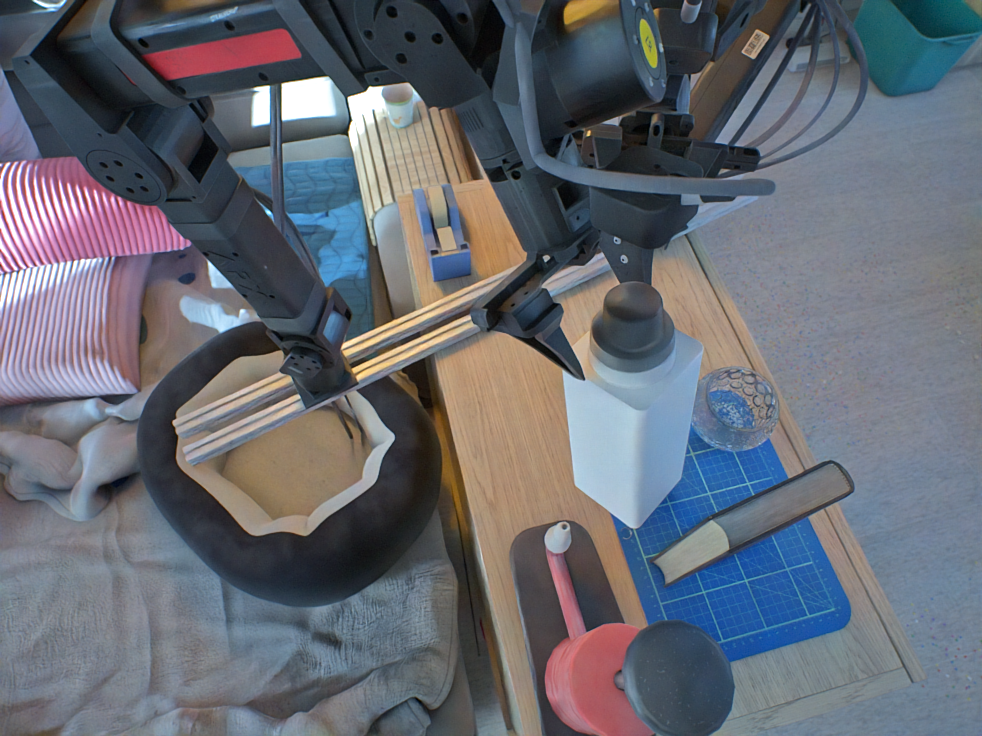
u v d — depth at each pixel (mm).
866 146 2200
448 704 998
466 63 296
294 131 1634
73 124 383
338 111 1627
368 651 1007
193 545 941
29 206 1112
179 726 933
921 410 1714
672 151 493
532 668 608
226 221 481
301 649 1011
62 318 1168
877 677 629
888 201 2078
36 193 1123
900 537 1548
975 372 1773
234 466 1118
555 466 730
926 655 1421
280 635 1024
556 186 353
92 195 1157
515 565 653
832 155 2176
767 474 726
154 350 1257
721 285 858
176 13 323
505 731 1340
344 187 1494
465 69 299
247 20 313
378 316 1347
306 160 1559
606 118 323
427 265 866
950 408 1718
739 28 533
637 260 432
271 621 1034
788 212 2049
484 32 323
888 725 1354
